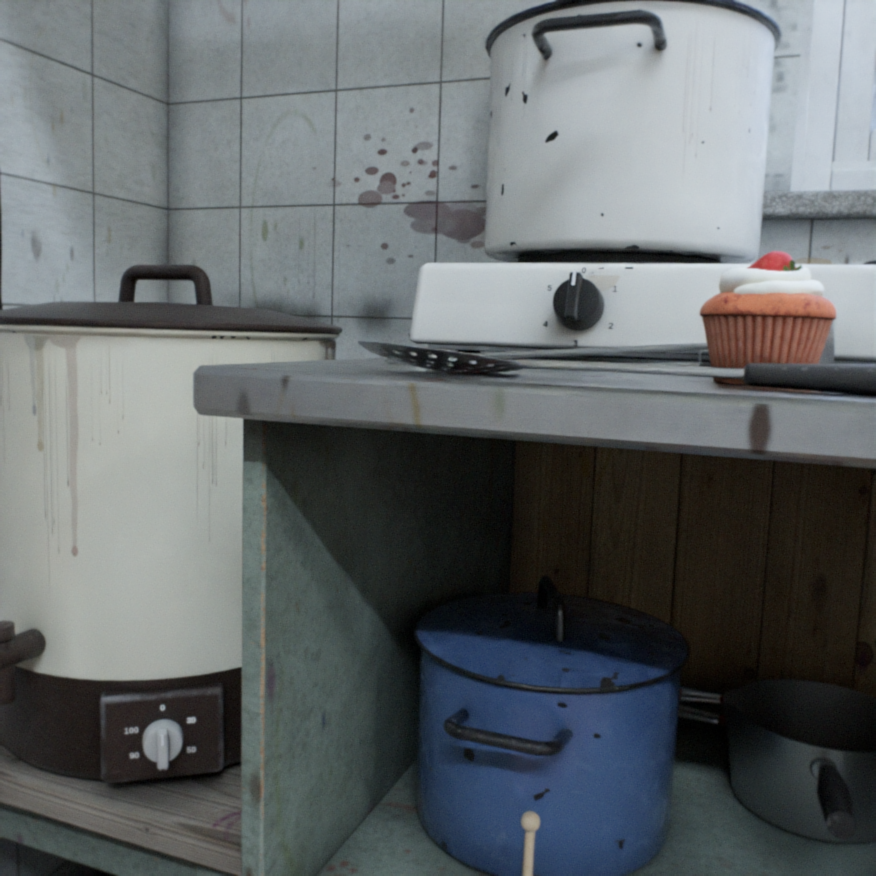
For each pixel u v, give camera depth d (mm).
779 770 725
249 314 793
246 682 569
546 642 683
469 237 1097
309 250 1182
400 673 785
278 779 592
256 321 763
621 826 647
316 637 629
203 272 855
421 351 474
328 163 1159
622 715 633
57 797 753
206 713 755
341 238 1162
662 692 656
